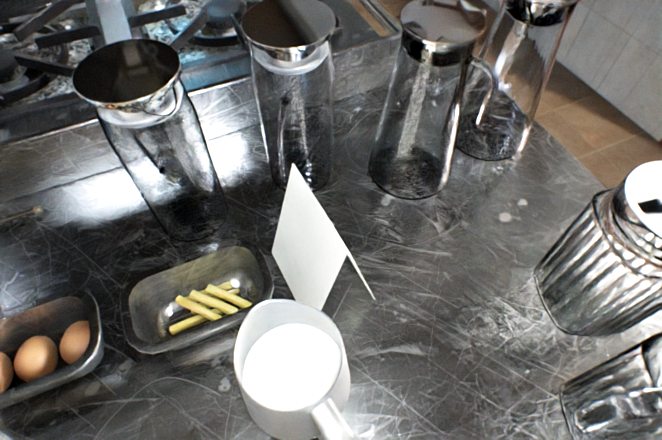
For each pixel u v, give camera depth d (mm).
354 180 676
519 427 472
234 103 694
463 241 610
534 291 564
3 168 613
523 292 564
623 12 1901
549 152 706
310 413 356
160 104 438
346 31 911
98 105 401
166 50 443
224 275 566
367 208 644
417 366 511
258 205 650
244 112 716
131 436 470
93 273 586
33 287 575
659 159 1895
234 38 887
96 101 398
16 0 996
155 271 514
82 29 868
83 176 681
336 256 435
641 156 1906
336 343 445
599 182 669
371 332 535
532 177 676
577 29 2134
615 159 1897
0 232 626
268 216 638
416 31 457
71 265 593
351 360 515
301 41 450
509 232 617
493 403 486
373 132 737
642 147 1937
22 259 600
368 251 602
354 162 698
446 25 463
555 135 1985
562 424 473
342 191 663
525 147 713
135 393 496
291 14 480
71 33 866
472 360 514
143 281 510
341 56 710
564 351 519
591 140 1965
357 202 651
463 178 676
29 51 958
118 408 487
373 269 585
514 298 559
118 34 913
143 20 904
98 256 601
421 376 504
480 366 510
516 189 662
